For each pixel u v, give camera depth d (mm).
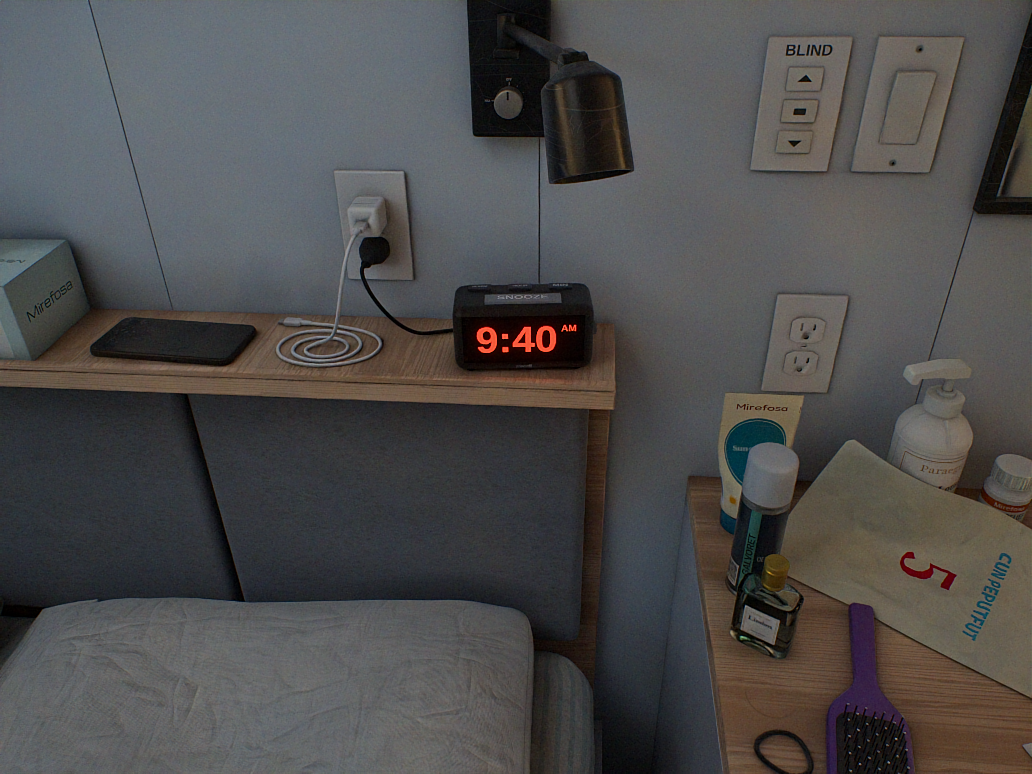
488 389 746
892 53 684
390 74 737
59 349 819
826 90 704
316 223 823
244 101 763
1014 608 762
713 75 712
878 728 650
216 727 837
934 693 695
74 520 1002
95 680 847
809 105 709
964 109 708
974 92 700
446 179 785
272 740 813
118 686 847
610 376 758
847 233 777
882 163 733
